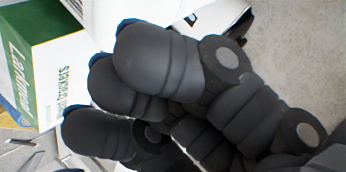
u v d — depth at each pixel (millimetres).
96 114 116
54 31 264
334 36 628
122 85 101
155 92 91
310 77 718
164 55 84
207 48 92
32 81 292
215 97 96
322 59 673
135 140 123
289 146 90
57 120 385
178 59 86
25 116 372
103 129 115
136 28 84
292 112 98
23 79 303
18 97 345
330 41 639
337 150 64
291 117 97
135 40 82
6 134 715
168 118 118
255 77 97
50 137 896
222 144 118
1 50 291
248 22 564
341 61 650
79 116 113
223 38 98
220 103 94
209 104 99
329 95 715
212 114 98
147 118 115
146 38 82
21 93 331
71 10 245
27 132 775
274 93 99
